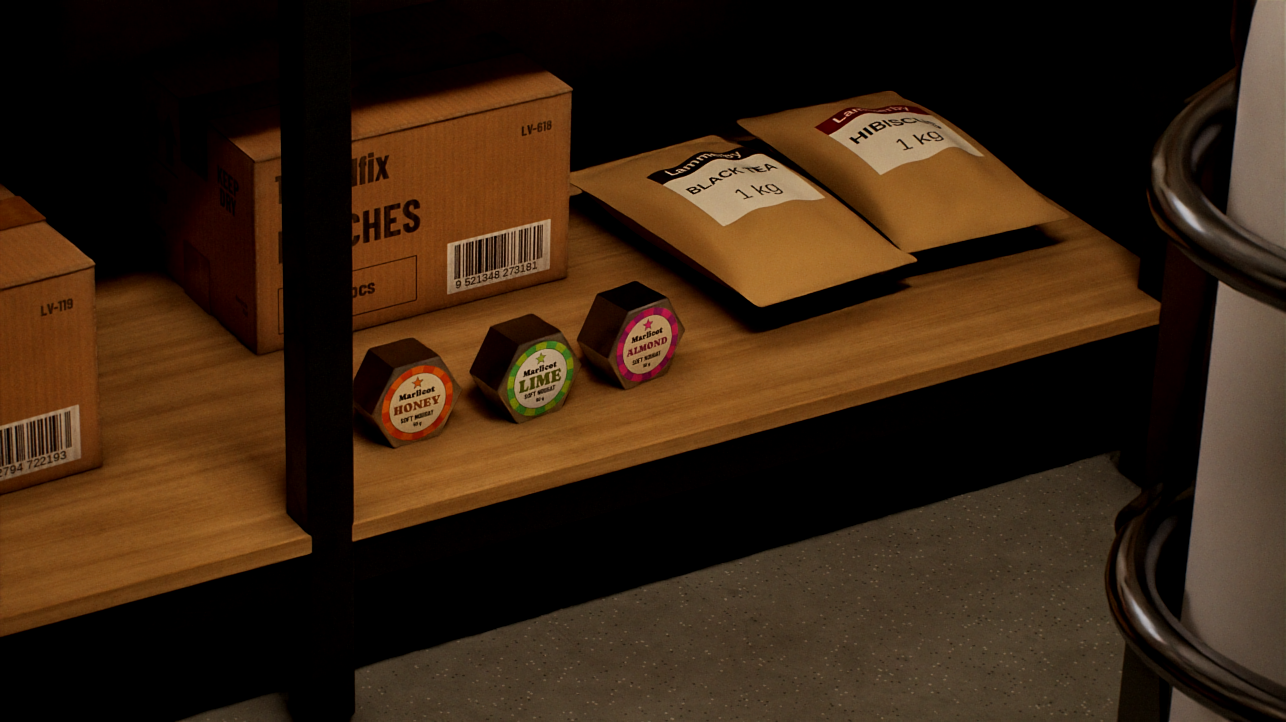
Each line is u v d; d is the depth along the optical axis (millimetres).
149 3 3378
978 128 3583
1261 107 1681
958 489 3392
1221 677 1739
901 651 3154
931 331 3251
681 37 3699
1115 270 3362
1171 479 1892
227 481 2997
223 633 3152
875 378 3174
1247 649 1771
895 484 3398
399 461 3032
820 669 3127
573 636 3162
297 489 2927
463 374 3162
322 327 2852
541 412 3100
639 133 3589
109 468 3010
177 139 3220
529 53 3614
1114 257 3385
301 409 2886
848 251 3268
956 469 3424
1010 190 3373
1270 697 1724
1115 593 1808
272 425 3078
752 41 3746
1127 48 3353
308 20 2732
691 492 3376
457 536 3012
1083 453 3456
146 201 3309
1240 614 1770
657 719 3056
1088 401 3525
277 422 3083
